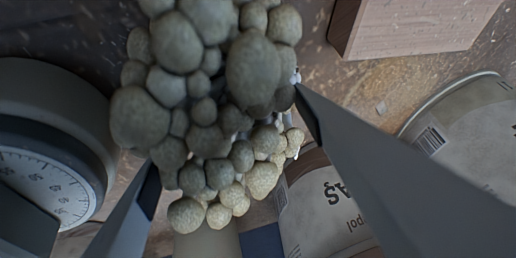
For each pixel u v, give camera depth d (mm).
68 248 183
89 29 107
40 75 102
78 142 103
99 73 121
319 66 153
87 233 194
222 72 101
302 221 176
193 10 56
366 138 63
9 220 93
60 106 100
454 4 116
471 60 185
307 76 156
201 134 72
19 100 91
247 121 97
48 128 94
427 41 127
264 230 335
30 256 100
